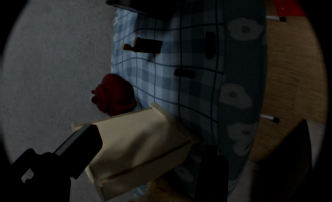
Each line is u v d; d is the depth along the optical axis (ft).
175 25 0.720
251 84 0.491
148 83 0.949
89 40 1.329
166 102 0.850
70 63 1.256
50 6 0.927
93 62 1.418
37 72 1.034
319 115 1.718
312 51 1.698
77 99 1.382
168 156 0.599
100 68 1.485
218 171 0.209
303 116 2.063
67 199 0.195
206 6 0.565
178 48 0.731
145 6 0.561
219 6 0.519
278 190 1.821
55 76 1.177
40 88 1.086
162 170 0.644
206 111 0.659
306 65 1.893
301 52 1.931
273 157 2.642
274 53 2.453
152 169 0.572
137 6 0.550
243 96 0.522
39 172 0.169
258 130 2.964
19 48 0.830
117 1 0.541
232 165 0.578
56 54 1.134
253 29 0.441
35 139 1.093
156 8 0.592
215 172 0.194
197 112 0.699
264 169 2.681
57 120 1.260
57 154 0.221
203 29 0.605
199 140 0.682
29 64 0.954
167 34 0.772
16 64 0.846
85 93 1.430
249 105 0.507
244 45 0.485
